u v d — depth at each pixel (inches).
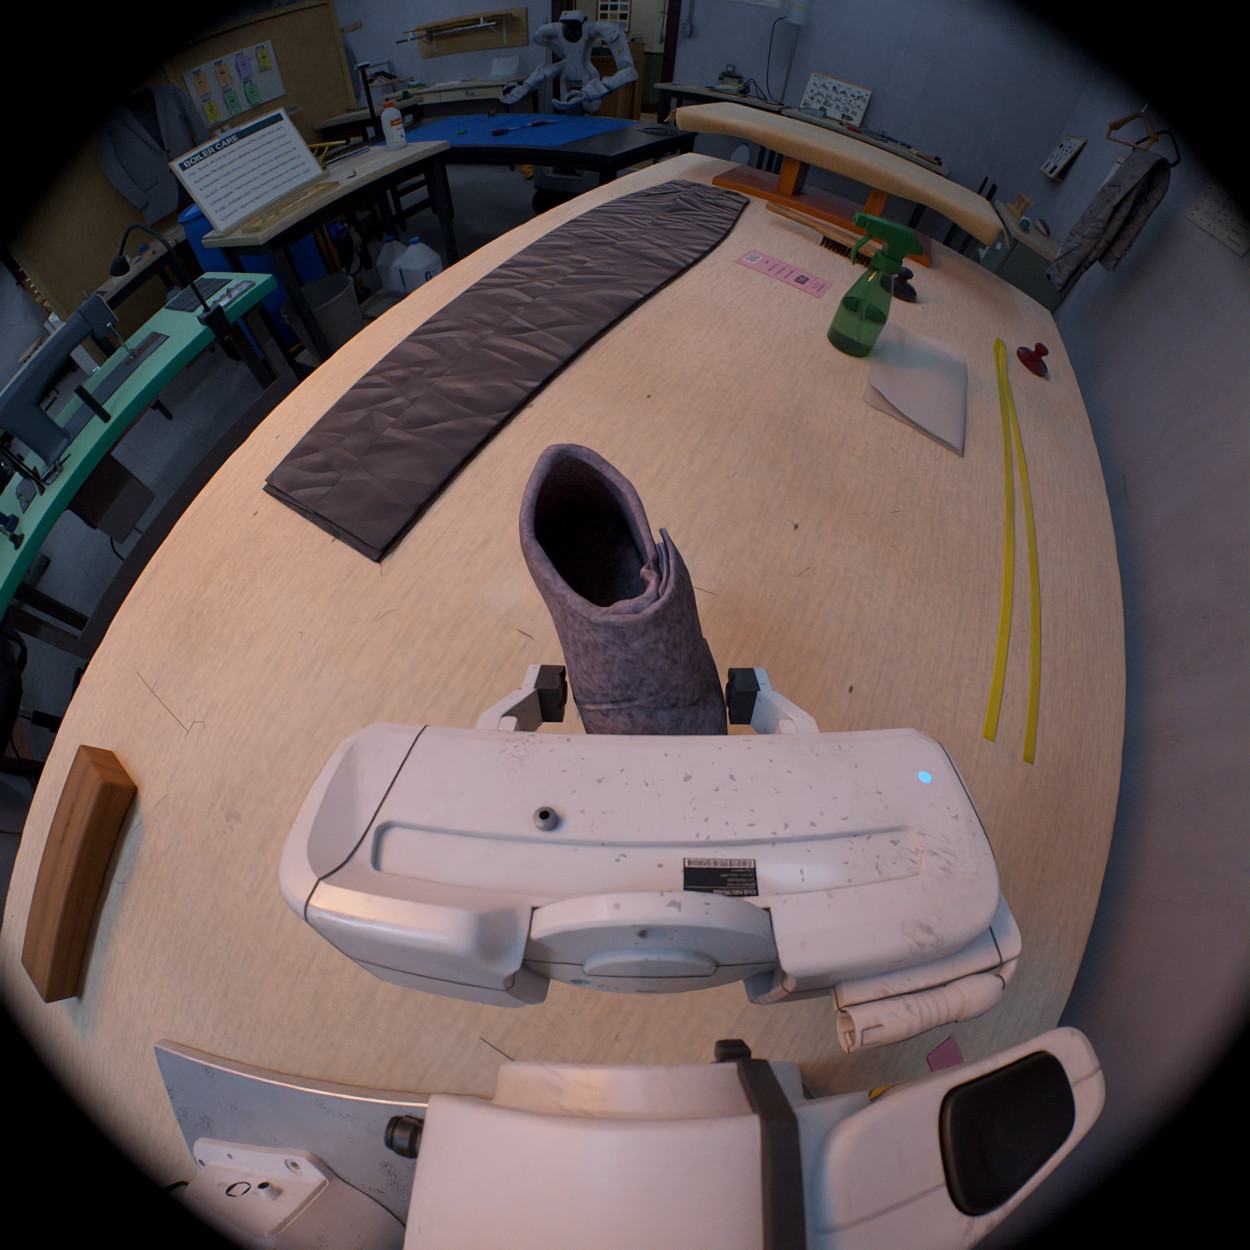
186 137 33.62
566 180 77.54
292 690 12.17
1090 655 14.50
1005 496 17.18
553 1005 9.64
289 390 42.77
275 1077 7.13
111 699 11.13
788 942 3.13
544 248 21.56
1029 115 42.96
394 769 4.66
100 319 19.78
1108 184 20.69
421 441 15.41
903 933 3.05
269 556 13.79
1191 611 18.49
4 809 21.42
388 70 83.16
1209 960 7.97
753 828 4.16
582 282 20.02
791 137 21.73
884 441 17.51
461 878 3.72
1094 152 30.74
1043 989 9.46
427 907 2.99
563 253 21.31
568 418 16.62
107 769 9.31
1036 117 42.26
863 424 17.77
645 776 4.74
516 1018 9.40
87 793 8.31
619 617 5.47
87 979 6.71
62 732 10.21
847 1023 3.02
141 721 11.06
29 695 38.39
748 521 15.32
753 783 4.64
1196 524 19.07
